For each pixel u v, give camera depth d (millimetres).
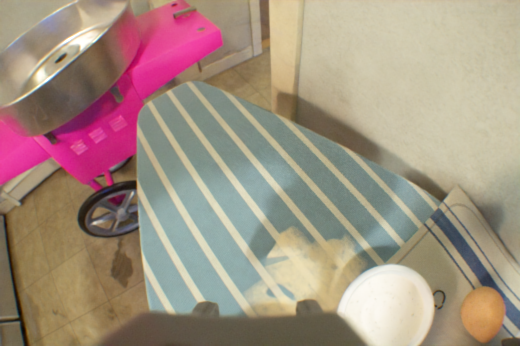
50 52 716
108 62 528
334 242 241
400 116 303
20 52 599
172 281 228
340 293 218
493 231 226
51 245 1131
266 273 230
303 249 240
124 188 907
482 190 235
